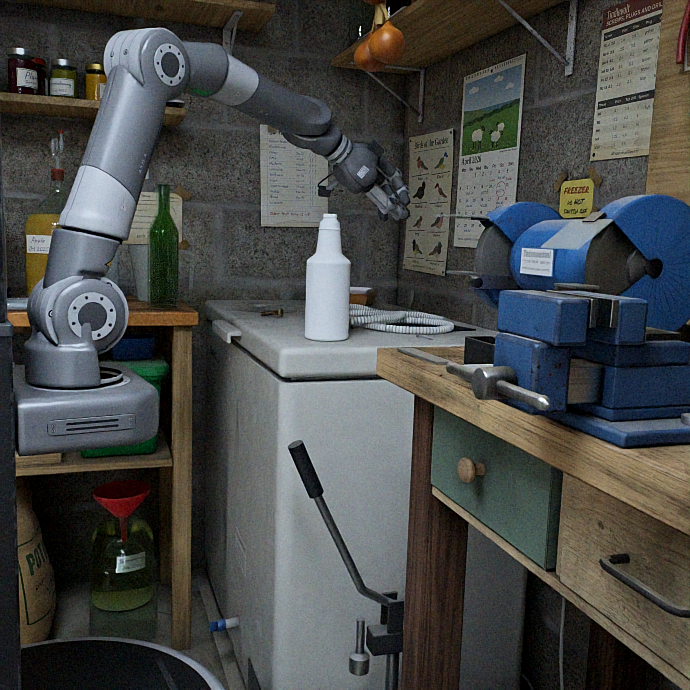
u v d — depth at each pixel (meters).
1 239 0.978
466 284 1.996
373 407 1.410
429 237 2.200
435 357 1.071
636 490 0.620
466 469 0.945
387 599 1.359
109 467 1.788
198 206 2.212
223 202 2.234
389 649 1.359
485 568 1.543
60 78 1.956
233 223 2.253
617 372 0.669
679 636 0.645
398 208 1.590
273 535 1.427
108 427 1.059
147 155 1.127
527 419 0.773
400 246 2.417
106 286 1.091
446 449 1.061
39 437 1.019
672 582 0.651
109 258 1.090
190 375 1.815
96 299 1.077
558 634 1.623
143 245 2.181
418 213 2.273
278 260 2.312
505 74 1.787
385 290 2.438
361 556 1.448
